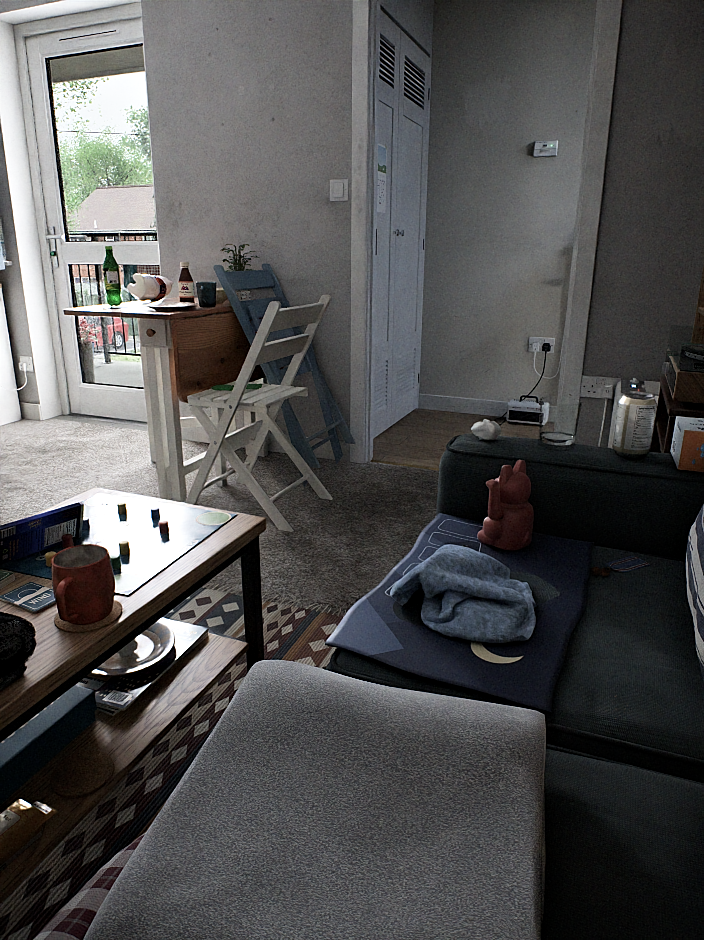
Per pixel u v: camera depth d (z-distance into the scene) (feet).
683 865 1.799
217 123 9.282
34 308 11.856
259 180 9.302
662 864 1.806
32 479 9.152
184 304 8.157
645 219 7.631
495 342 12.594
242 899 1.431
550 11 10.623
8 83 10.720
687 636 2.926
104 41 10.174
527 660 2.702
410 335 12.411
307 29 8.430
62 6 9.846
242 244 9.700
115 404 12.292
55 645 2.873
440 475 4.238
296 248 9.396
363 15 8.082
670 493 3.671
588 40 10.547
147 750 3.546
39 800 3.057
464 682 2.560
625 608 3.153
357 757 1.805
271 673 2.116
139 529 4.069
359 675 2.672
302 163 8.992
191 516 4.278
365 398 9.689
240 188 9.448
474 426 4.230
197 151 9.530
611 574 3.453
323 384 9.685
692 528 3.115
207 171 9.564
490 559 3.273
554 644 2.807
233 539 3.964
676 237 7.564
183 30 9.061
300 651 5.246
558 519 3.957
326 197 9.007
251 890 1.456
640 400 3.730
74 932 1.743
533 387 12.575
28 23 10.511
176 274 10.287
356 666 2.720
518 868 1.498
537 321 12.185
